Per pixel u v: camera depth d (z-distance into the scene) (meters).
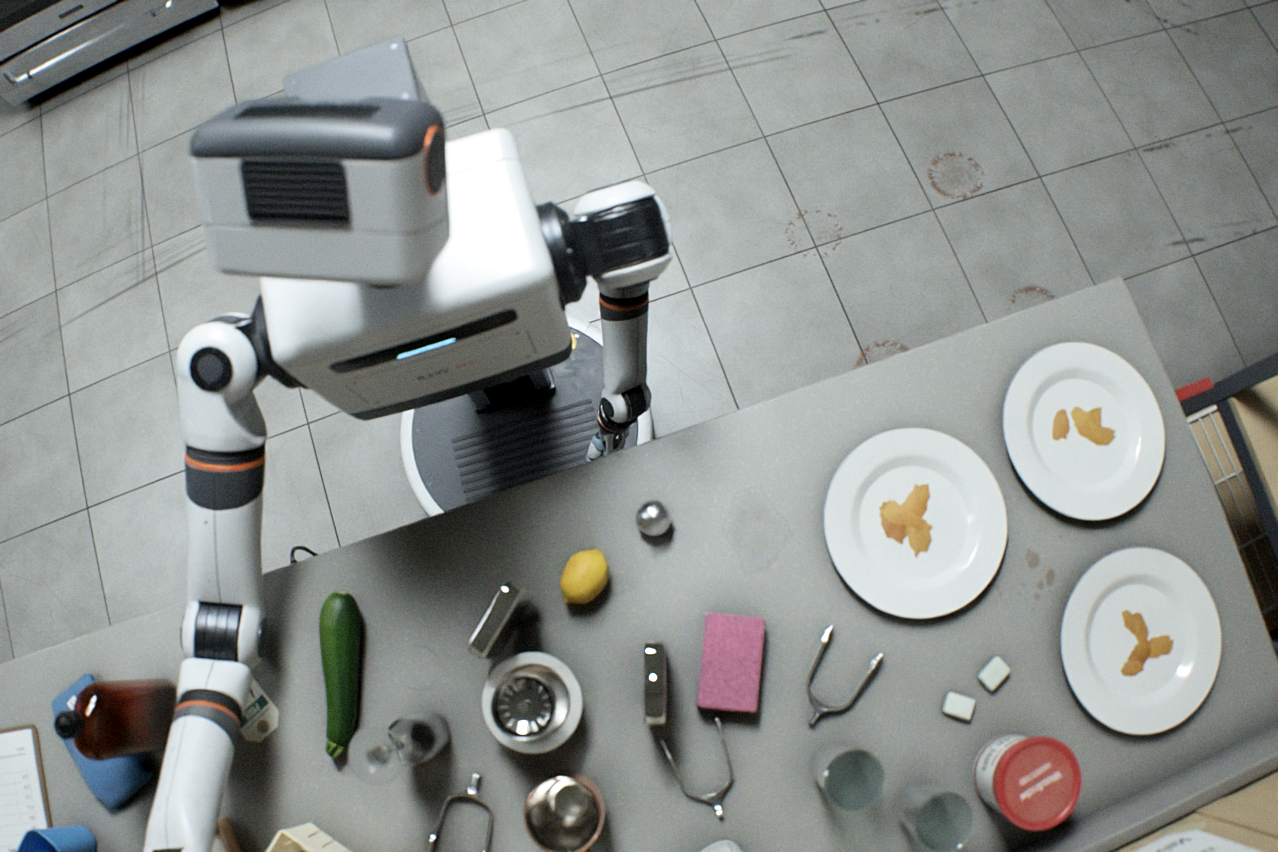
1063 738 0.947
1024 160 2.042
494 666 1.044
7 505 2.173
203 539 0.938
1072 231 1.992
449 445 1.789
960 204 2.038
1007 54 2.107
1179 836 0.794
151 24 2.316
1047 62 2.091
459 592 1.067
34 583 2.119
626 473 1.073
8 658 2.087
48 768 1.081
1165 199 1.979
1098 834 0.856
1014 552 0.999
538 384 1.731
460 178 0.836
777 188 2.098
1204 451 1.407
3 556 2.145
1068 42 2.096
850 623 1.007
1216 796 0.828
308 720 1.056
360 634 1.070
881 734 0.977
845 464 1.026
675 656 1.023
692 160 2.138
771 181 2.104
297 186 0.609
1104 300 1.045
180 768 0.847
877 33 2.159
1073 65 2.081
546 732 0.990
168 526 2.104
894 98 2.114
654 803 0.992
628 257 0.863
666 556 1.047
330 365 0.854
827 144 2.108
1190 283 1.929
